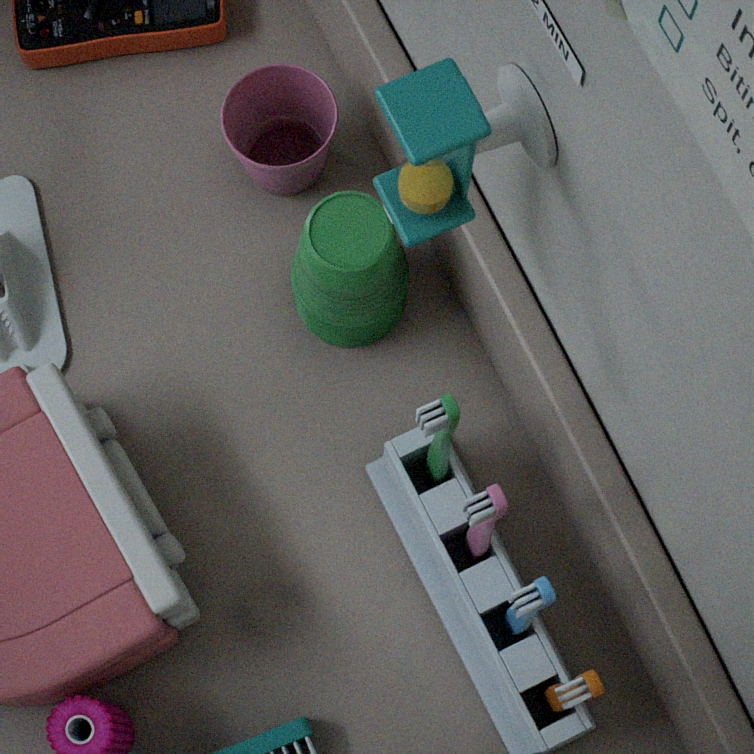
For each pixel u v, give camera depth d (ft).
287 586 2.872
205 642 2.845
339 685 2.827
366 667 2.836
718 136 1.593
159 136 3.095
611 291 2.246
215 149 3.088
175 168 3.078
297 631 2.852
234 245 3.038
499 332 2.784
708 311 1.882
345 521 2.904
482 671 2.817
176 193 3.064
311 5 3.121
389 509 2.891
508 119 2.195
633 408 2.408
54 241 3.037
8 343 2.957
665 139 1.764
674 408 2.197
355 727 2.808
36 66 3.109
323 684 2.828
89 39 3.055
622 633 2.855
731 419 1.974
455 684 2.830
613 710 2.819
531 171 2.373
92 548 2.574
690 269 1.879
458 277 2.920
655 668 2.743
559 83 2.046
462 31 2.388
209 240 3.040
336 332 2.905
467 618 2.742
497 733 2.808
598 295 2.321
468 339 2.995
